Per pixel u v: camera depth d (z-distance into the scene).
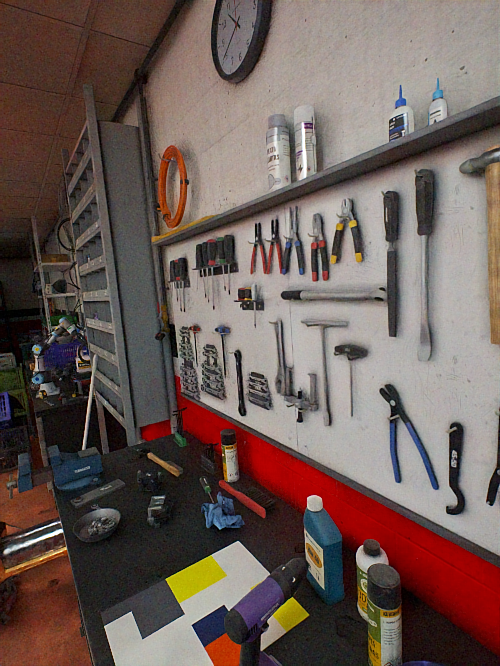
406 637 0.792
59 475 1.491
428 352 0.734
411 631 0.805
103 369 2.510
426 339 0.736
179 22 1.475
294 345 1.117
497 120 0.585
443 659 0.742
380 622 0.696
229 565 1.031
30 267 9.344
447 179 0.676
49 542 1.977
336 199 0.901
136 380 2.012
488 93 0.622
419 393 0.786
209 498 1.371
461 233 0.669
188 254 1.660
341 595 0.888
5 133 2.454
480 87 0.630
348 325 0.926
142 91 1.814
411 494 0.839
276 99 1.062
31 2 1.393
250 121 1.179
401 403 0.827
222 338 1.471
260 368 1.293
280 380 1.179
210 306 1.550
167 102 1.671
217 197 1.418
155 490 1.439
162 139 1.775
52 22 1.498
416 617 0.836
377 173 0.796
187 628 0.849
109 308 2.102
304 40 0.944
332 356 0.988
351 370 0.922
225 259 1.326
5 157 2.855
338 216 0.853
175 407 2.116
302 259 1.034
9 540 1.943
